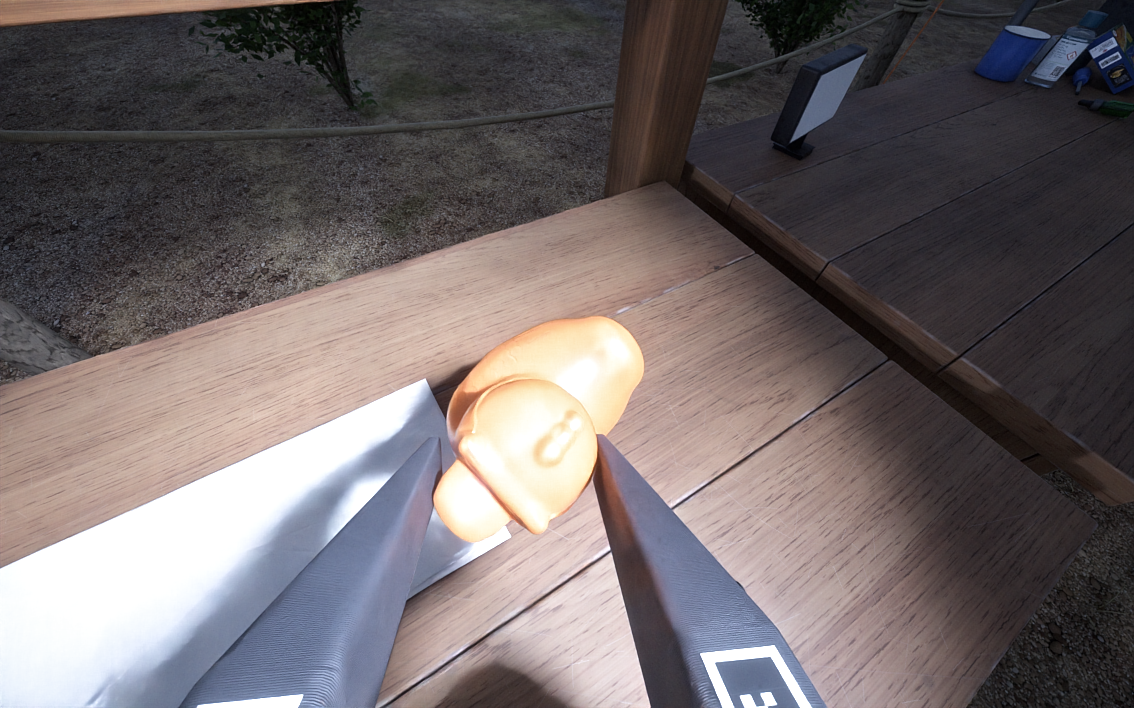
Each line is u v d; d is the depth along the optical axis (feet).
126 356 1.178
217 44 9.118
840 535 0.985
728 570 0.925
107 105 7.165
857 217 1.823
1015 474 1.107
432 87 8.365
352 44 9.569
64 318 4.331
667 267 1.546
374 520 0.319
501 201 6.065
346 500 0.962
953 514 1.031
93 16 0.816
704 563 0.290
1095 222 1.908
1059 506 1.059
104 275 4.734
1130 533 3.564
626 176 1.952
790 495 1.038
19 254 4.862
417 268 1.468
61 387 1.108
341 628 0.229
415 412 1.106
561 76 9.094
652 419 1.149
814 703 0.204
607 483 0.410
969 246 1.737
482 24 10.977
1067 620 3.129
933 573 0.945
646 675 0.279
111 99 7.305
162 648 0.780
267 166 6.285
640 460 1.073
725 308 1.431
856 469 1.091
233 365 1.180
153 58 8.473
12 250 4.896
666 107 1.656
